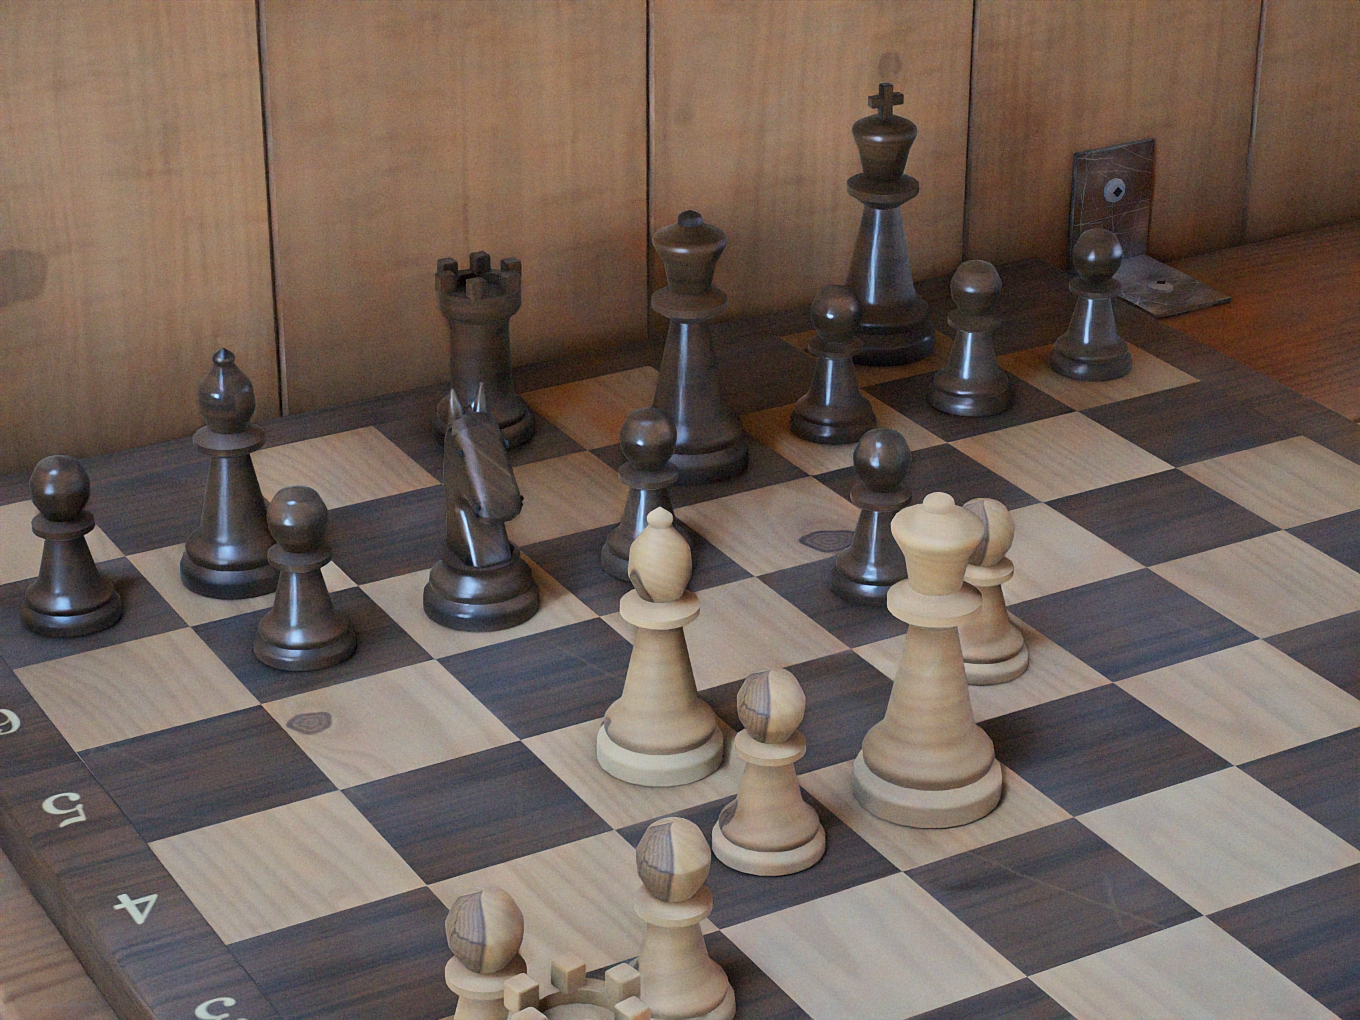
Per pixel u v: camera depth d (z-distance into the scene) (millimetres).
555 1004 482
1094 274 810
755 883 588
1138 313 864
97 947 573
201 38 759
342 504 745
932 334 833
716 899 582
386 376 824
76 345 774
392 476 760
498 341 768
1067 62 904
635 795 618
